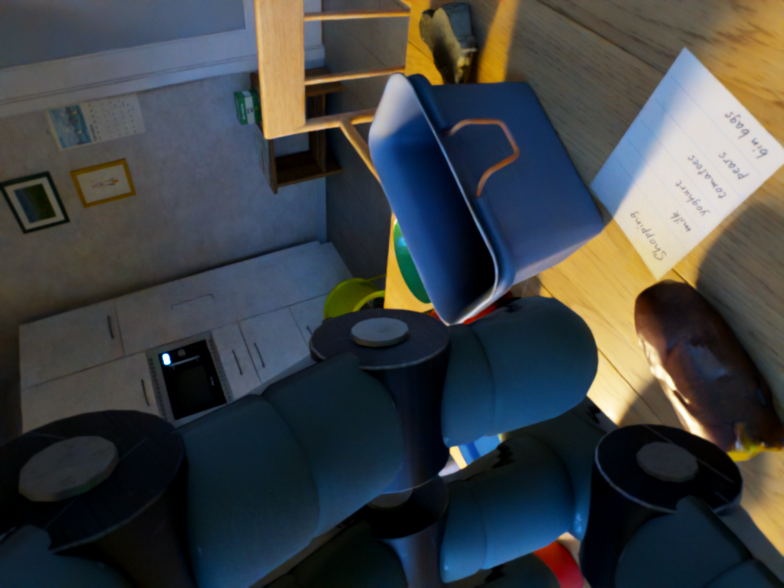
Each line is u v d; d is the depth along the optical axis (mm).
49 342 3074
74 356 3022
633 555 52
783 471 370
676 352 369
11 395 3468
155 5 2431
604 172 455
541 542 61
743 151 335
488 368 51
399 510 56
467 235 530
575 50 441
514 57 514
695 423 368
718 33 326
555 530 61
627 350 490
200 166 3125
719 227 368
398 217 537
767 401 350
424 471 51
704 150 361
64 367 2965
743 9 308
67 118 2571
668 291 380
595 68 428
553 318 55
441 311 509
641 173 418
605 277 491
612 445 62
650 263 436
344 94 2891
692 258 397
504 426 53
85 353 3042
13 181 2632
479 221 410
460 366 50
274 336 3233
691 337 364
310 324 3314
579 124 464
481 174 436
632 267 457
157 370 3005
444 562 57
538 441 67
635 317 396
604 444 62
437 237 524
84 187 2850
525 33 489
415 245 526
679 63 358
